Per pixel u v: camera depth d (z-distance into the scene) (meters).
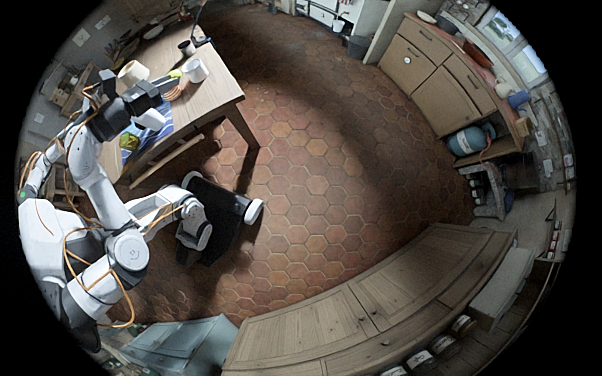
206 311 1.128
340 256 1.210
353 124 1.335
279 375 0.377
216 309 1.135
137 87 0.214
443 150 1.321
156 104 0.242
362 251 1.214
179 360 0.404
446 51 0.602
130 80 0.475
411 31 0.707
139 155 0.515
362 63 1.428
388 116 1.348
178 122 0.530
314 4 1.129
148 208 0.535
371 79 1.405
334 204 1.256
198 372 0.364
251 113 1.336
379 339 0.448
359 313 0.699
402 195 1.267
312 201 1.257
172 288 1.147
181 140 1.143
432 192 1.272
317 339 0.611
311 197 1.260
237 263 1.197
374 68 1.423
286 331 0.770
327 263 1.206
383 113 1.351
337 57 1.432
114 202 0.210
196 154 1.293
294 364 0.454
